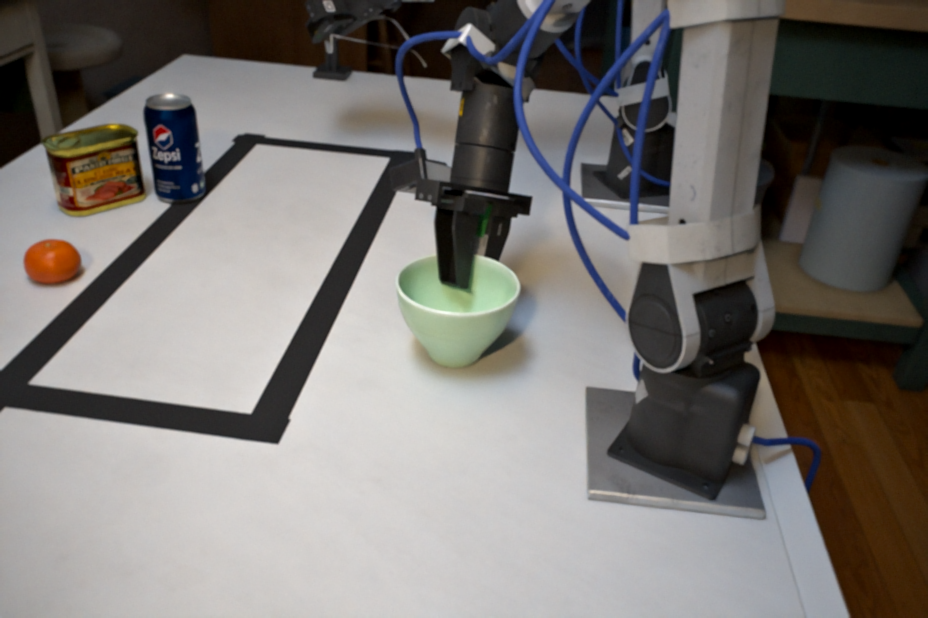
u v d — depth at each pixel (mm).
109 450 629
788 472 669
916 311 1994
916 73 1662
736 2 488
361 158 1172
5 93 1894
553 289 891
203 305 813
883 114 4029
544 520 600
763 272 596
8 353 723
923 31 1619
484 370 754
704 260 559
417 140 816
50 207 970
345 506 597
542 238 995
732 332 586
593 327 831
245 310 810
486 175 739
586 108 558
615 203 1082
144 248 902
